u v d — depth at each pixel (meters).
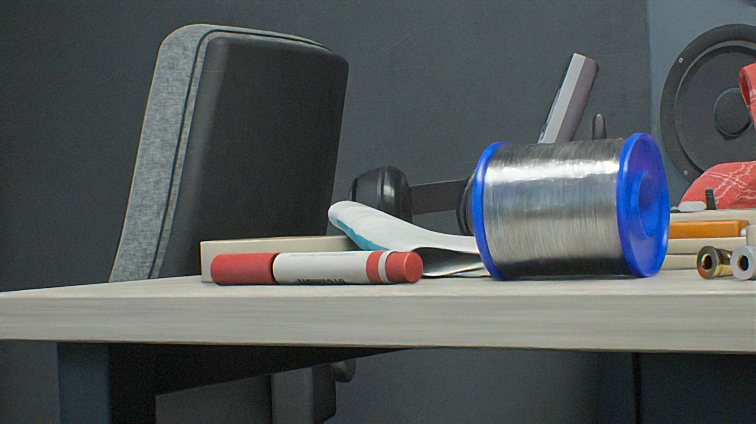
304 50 1.278
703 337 0.576
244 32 1.232
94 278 1.919
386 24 1.661
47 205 1.964
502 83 1.580
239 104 1.214
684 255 0.768
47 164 1.962
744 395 1.351
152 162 1.186
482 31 1.593
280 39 1.270
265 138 1.245
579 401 1.537
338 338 0.673
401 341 0.654
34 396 1.984
